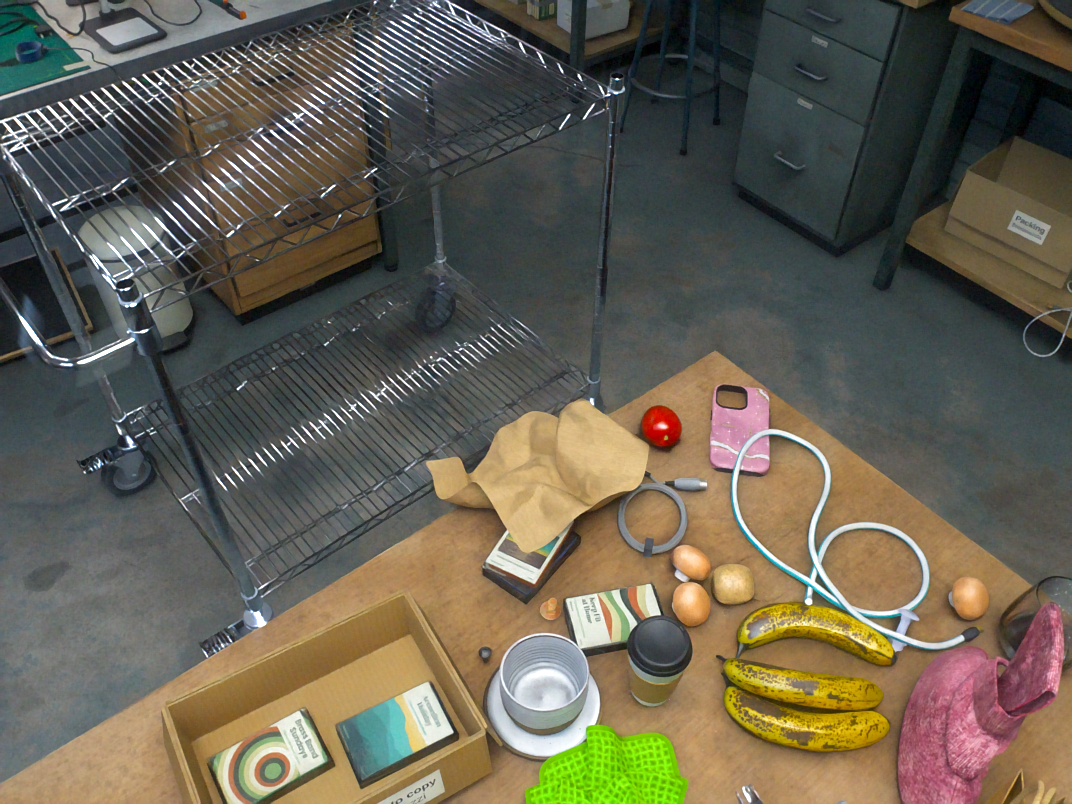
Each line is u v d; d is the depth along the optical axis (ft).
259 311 8.517
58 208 8.854
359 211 8.348
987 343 8.497
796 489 3.917
